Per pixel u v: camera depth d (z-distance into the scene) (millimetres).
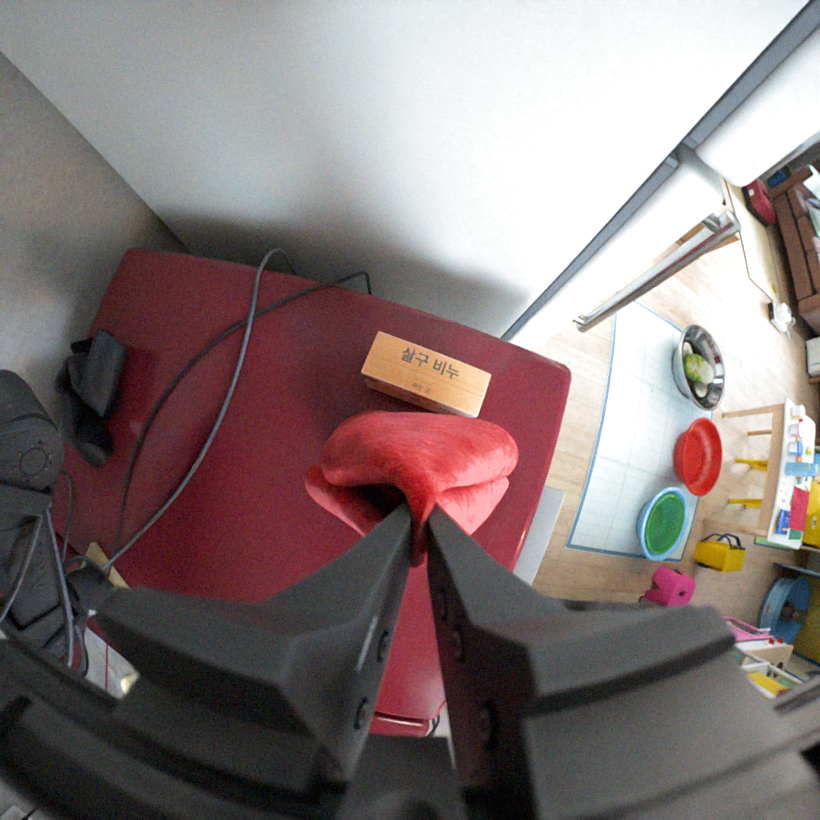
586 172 179
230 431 306
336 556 297
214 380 311
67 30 81
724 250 1548
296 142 230
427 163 233
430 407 294
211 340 316
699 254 216
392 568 67
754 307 1506
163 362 311
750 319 1486
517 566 322
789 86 51
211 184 309
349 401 314
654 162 137
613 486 1296
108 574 252
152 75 132
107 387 262
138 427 301
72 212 255
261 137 224
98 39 93
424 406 302
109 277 389
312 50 126
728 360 1422
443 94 155
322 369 317
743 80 62
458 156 215
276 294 324
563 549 1260
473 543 71
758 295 1529
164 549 286
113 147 217
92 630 257
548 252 298
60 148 190
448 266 397
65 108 147
